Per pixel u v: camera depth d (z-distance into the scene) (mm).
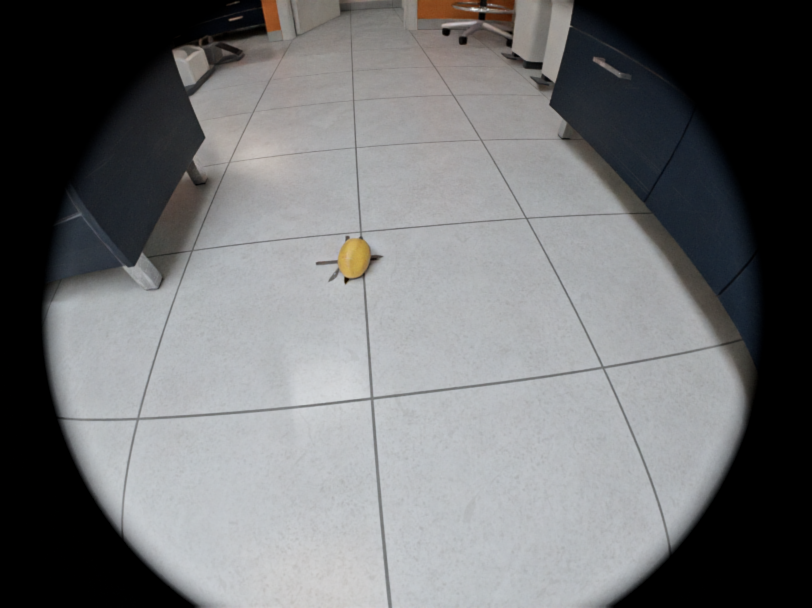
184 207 894
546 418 533
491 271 728
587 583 386
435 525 444
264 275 728
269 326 647
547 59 1368
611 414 533
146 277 669
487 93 1363
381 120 1188
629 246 779
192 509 449
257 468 490
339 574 406
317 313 665
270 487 473
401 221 833
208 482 474
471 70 1565
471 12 2112
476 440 515
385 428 528
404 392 564
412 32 2130
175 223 851
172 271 742
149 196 642
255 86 1494
